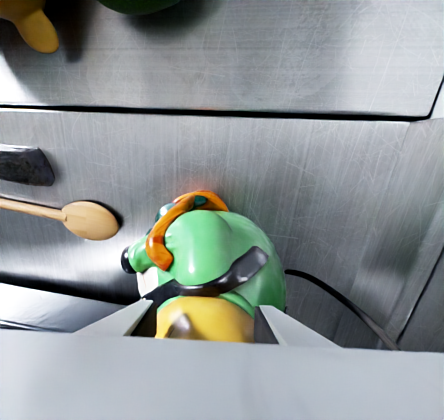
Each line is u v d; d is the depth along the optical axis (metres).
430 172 0.158
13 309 0.260
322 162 0.202
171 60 0.192
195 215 0.143
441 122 0.153
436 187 0.152
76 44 0.199
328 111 0.189
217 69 0.190
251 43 0.180
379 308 0.194
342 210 0.214
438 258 0.163
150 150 0.222
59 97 0.217
